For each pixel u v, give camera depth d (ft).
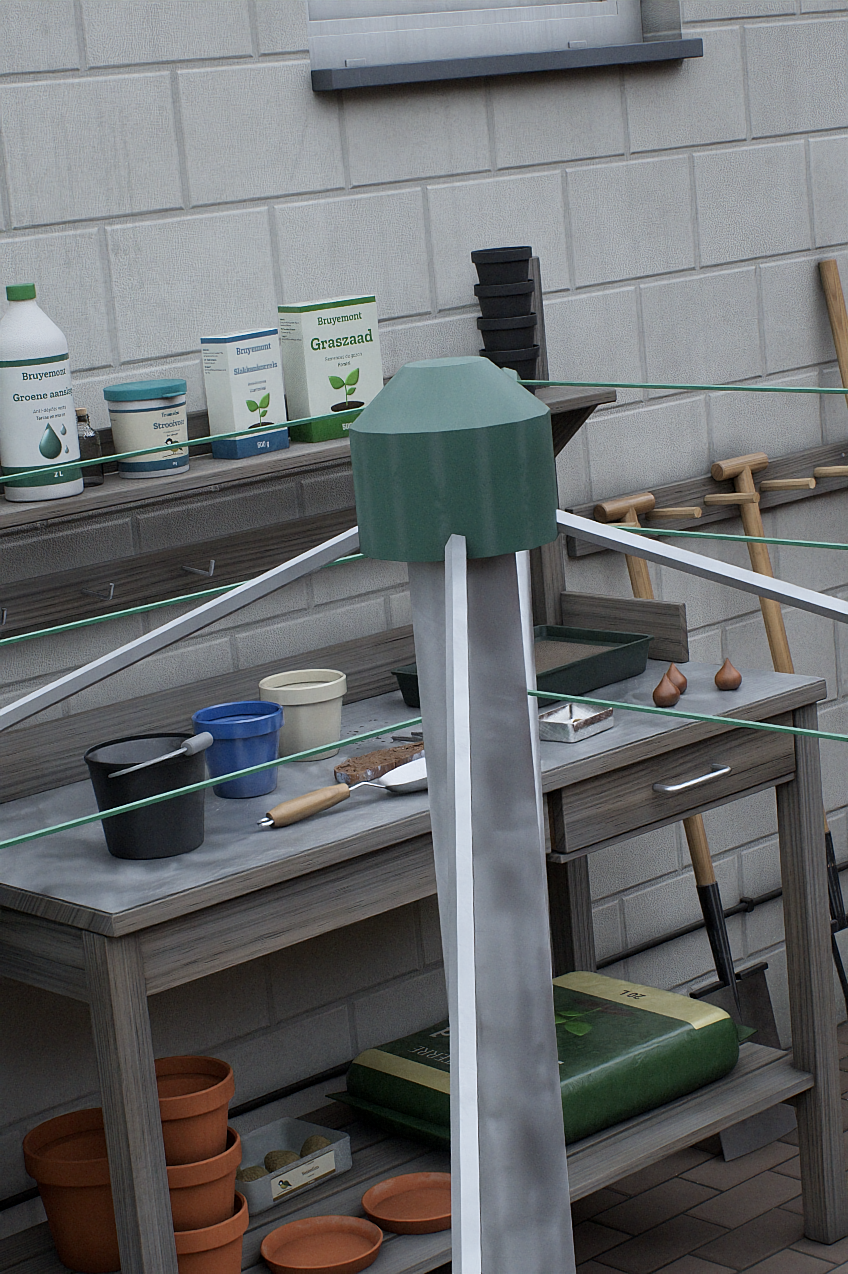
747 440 15.215
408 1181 12.123
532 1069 3.261
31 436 11.193
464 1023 2.400
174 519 12.540
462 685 2.830
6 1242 11.992
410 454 3.066
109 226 12.154
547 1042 3.274
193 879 10.401
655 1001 13.285
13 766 11.840
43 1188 11.563
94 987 10.236
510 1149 3.273
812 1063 13.105
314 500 13.103
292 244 12.876
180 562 12.275
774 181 15.186
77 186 12.019
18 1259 11.801
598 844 11.945
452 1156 2.278
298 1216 11.990
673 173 14.621
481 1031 3.248
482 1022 3.245
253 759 11.486
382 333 13.308
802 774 12.811
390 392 3.118
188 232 12.455
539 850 3.244
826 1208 13.231
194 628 3.214
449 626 2.929
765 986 14.718
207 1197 10.890
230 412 11.982
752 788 12.623
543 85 13.907
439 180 13.477
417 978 13.836
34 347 11.133
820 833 12.940
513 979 3.232
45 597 11.792
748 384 15.180
